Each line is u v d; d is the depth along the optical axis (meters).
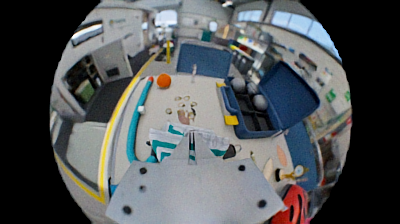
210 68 0.780
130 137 0.169
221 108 0.305
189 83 0.355
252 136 0.230
